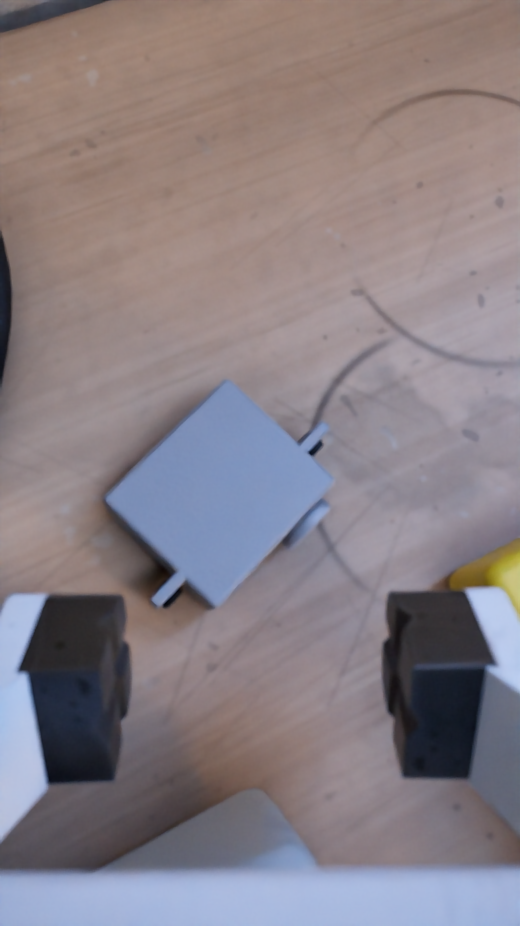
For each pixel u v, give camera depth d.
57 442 0.140
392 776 0.135
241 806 0.115
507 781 0.088
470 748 0.092
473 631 0.092
